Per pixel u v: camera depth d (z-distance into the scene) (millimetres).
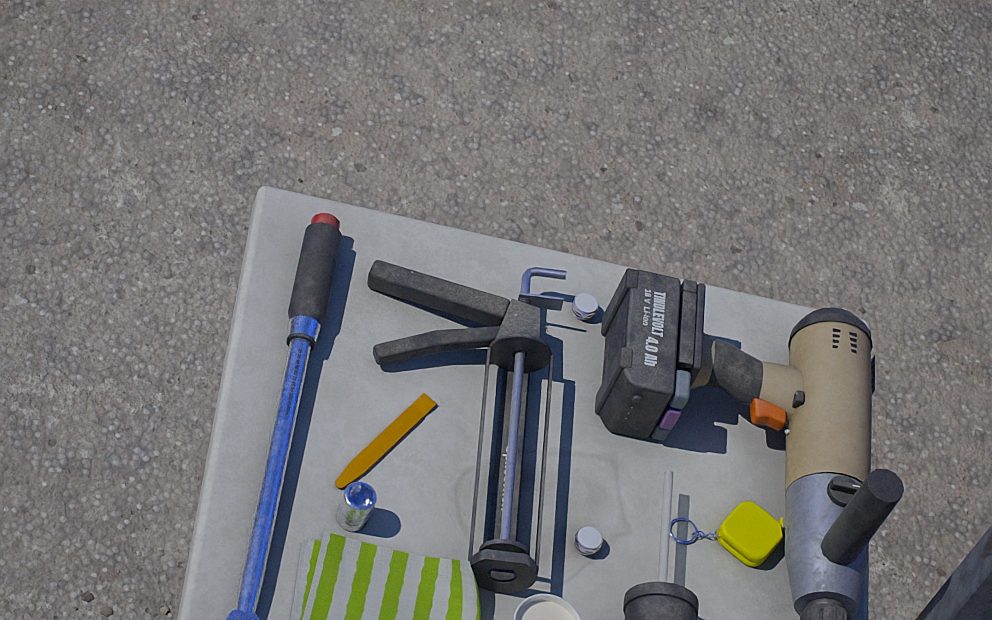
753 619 2229
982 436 3342
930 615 2249
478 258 2376
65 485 2995
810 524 2217
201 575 2130
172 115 3328
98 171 3252
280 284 2309
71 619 2902
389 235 2367
